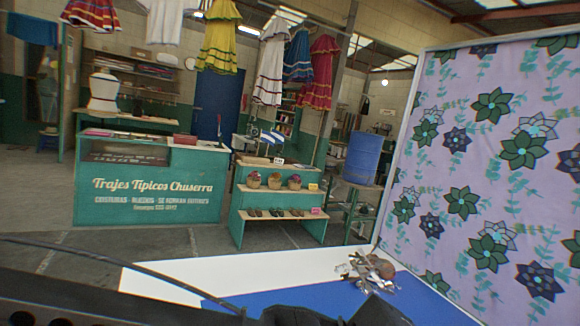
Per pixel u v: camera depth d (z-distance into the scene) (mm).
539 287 838
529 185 881
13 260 1919
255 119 5574
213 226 2983
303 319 289
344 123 7190
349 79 7026
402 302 995
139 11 4810
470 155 1054
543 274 833
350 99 7189
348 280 1069
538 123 873
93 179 2462
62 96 3896
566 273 786
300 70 2596
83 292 233
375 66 10653
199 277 927
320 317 312
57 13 4362
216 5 2273
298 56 2637
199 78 5551
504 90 967
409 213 1274
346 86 7038
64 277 1851
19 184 3111
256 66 5913
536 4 2895
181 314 250
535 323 838
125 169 2553
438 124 1180
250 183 2706
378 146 2944
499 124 970
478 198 1010
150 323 229
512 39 939
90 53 4660
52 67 4476
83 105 4792
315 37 3696
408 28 3469
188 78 5406
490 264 961
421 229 1212
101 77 3360
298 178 2951
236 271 997
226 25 2295
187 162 2779
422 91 1267
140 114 4766
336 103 3278
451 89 1141
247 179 2718
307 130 3674
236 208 2782
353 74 7041
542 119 865
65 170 3807
